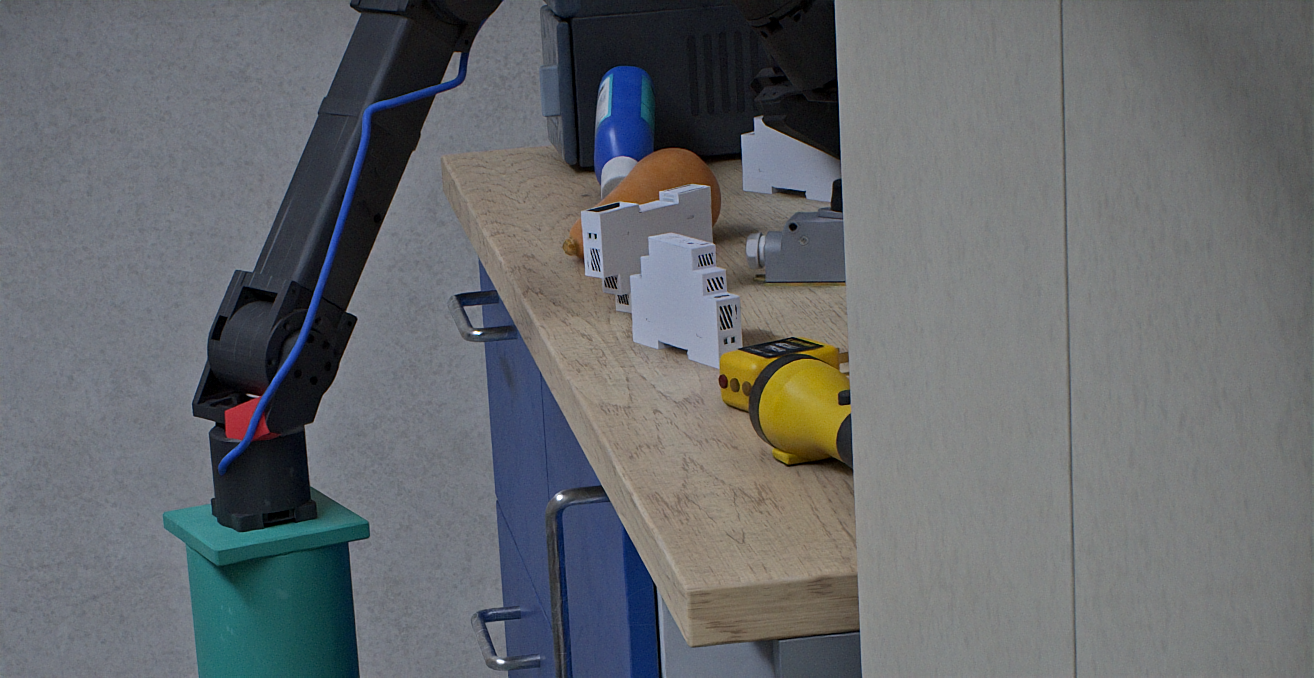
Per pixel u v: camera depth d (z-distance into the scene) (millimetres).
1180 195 1112
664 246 2181
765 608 1745
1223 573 1106
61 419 3478
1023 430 1346
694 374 2146
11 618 3530
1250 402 1061
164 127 3408
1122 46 1160
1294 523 1030
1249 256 1048
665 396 2100
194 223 3438
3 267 3428
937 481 1507
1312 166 983
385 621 3576
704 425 2030
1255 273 1044
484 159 2880
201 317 3465
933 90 1441
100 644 3548
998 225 1354
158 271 3447
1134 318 1178
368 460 3526
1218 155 1068
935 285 1473
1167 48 1110
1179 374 1132
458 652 3594
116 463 3497
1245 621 1088
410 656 3590
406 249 3469
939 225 1455
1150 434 1173
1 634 3533
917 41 1462
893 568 1619
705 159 2814
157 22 3378
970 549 1457
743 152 2673
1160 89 1122
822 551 1779
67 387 3470
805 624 1750
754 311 2296
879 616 1663
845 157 1635
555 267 2466
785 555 1777
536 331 2305
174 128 3409
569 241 2465
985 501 1421
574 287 2400
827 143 2568
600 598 2314
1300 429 1016
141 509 3513
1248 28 1028
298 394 2234
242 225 3444
